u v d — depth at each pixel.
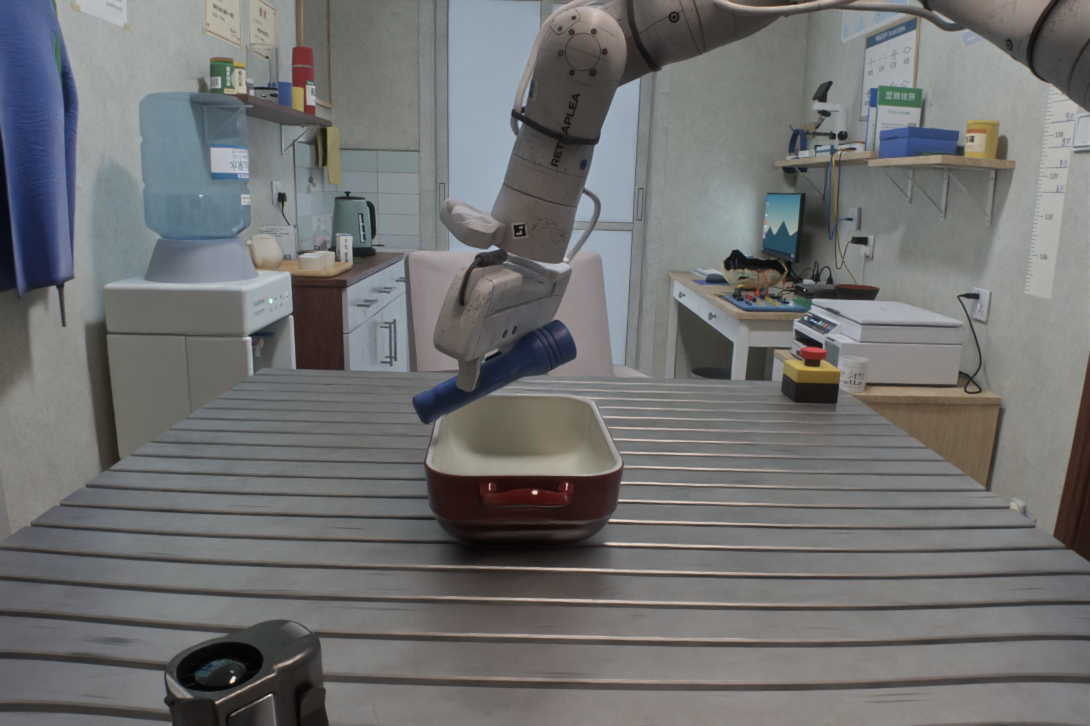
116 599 0.560
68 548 0.634
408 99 3.550
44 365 1.453
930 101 2.350
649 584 0.611
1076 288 1.663
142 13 1.764
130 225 1.779
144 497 0.750
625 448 0.933
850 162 2.736
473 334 0.607
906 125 2.379
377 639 0.537
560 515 0.634
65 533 0.661
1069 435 1.677
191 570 0.611
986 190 2.042
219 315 1.589
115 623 0.537
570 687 0.490
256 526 0.696
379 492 0.781
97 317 1.648
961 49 2.149
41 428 1.445
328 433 0.968
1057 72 0.471
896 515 0.754
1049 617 0.559
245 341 1.602
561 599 0.586
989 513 0.758
